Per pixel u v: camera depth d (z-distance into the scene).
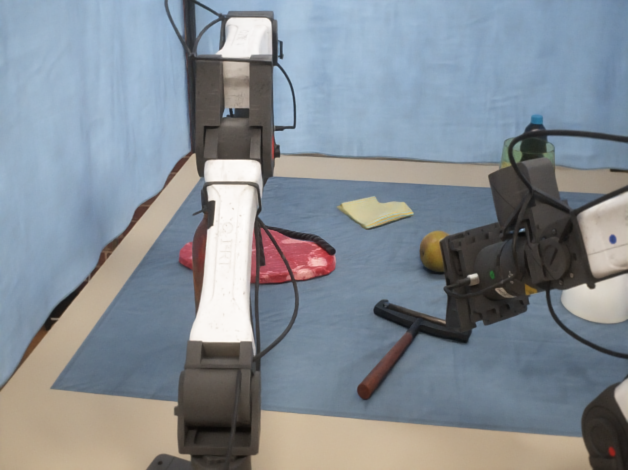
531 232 0.730
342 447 0.822
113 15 1.254
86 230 1.177
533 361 0.971
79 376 0.941
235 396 0.667
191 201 1.477
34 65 0.999
